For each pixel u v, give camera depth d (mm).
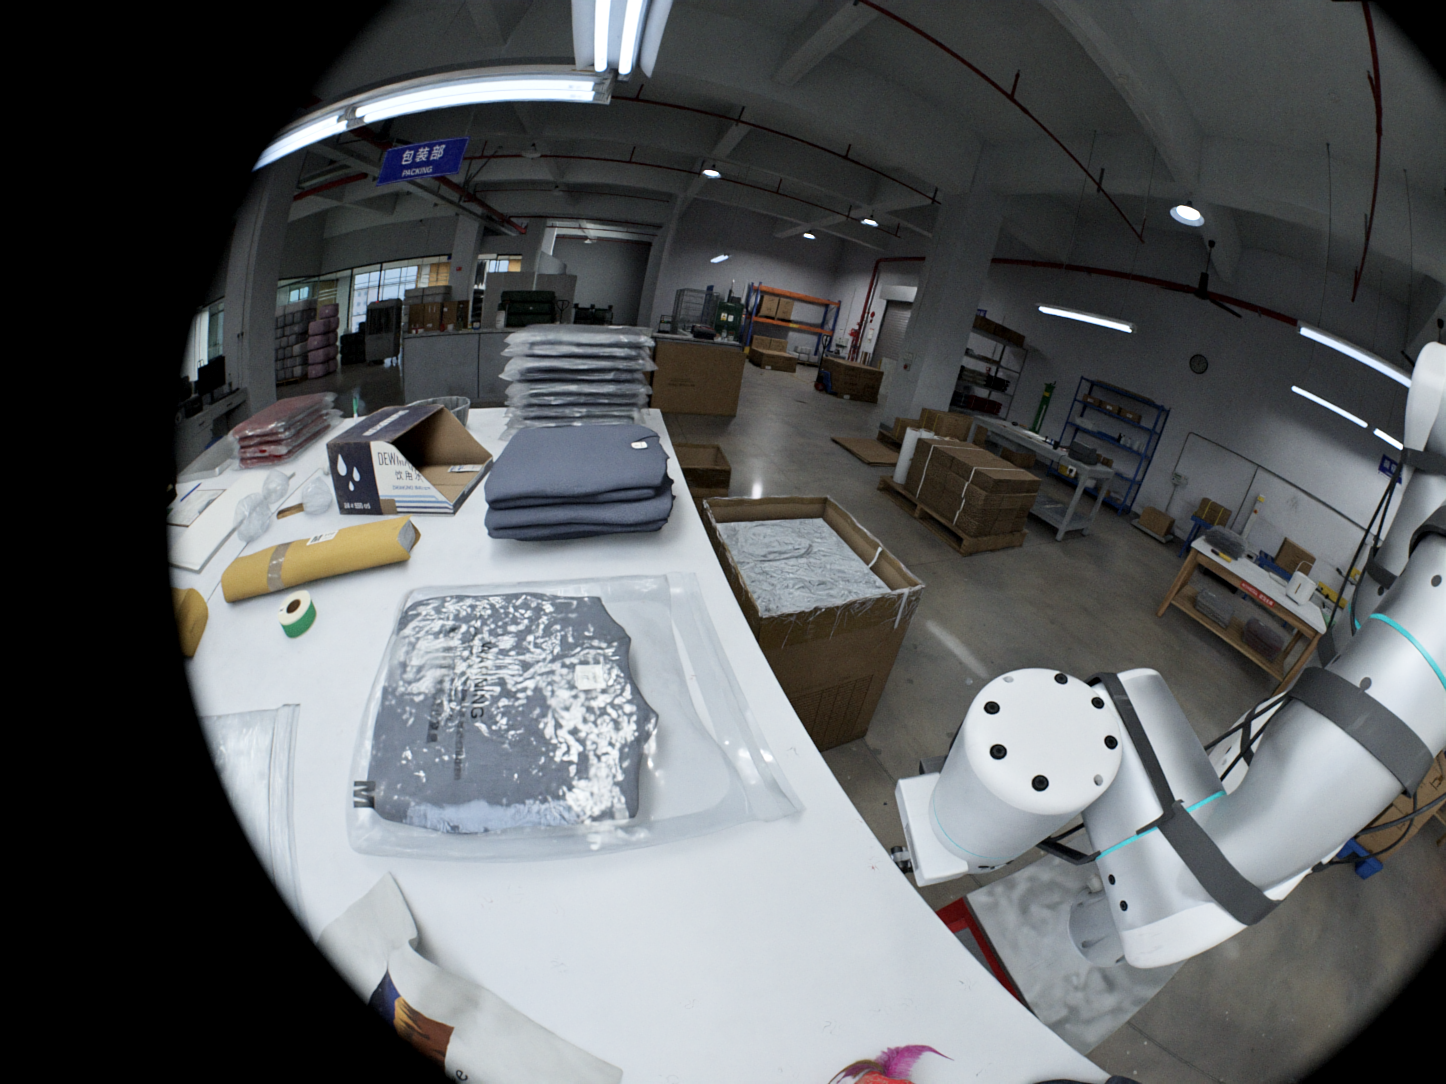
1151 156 2641
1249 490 4202
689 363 4344
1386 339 2095
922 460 3397
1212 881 101
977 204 4659
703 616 552
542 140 3133
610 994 102
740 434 4374
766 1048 104
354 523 338
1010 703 209
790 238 11248
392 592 307
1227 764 249
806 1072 88
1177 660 2298
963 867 226
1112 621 2626
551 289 8566
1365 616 157
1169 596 2772
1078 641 2307
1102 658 2183
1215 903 94
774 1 1697
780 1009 142
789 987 163
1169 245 4610
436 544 433
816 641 972
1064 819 168
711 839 276
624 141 3868
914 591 1094
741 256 10749
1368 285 2096
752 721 419
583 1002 83
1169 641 2519
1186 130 1926
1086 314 3601
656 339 4431
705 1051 86
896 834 1044
